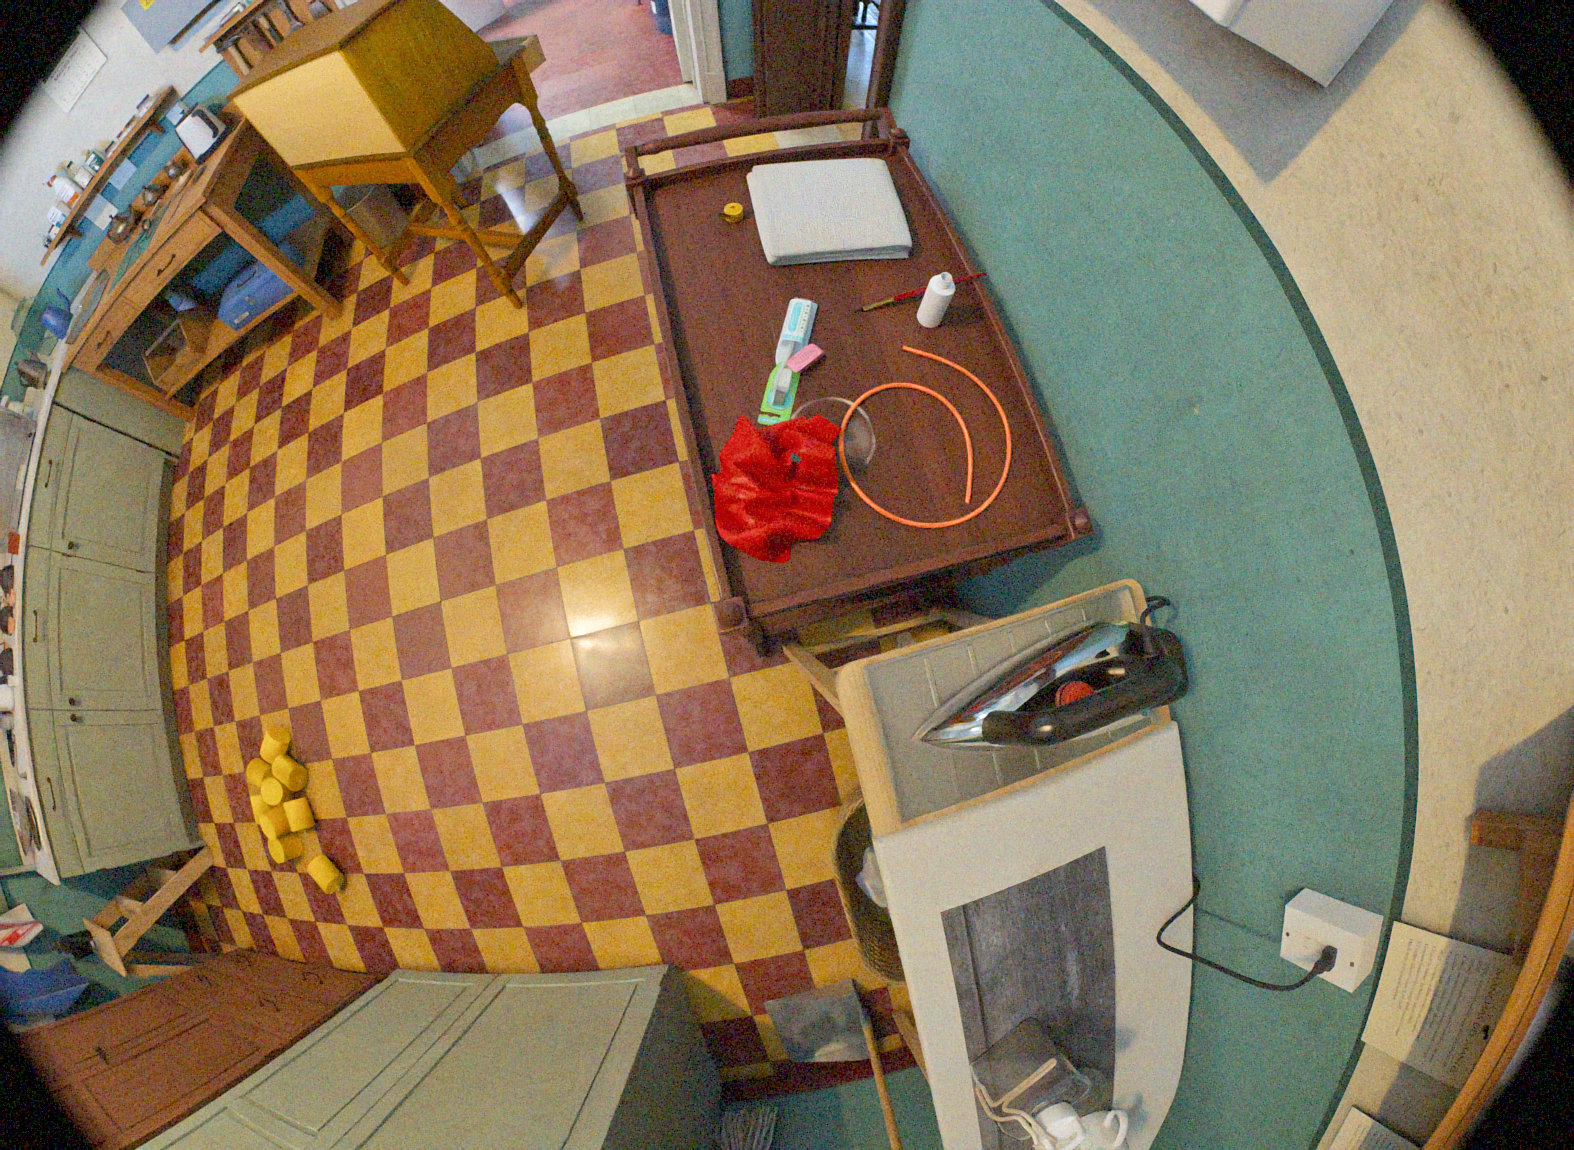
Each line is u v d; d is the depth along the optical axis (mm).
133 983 600
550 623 1370
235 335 1305
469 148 948
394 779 1306
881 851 461
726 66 1489
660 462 1428
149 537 1270
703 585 1382
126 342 1022
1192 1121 379
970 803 477
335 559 1398
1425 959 121
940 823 465
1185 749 522
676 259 668
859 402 629
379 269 1560
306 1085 509
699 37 1322
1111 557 625
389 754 1317
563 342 1485
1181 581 495
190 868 1087
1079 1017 422
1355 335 206
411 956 1221
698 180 691
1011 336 713
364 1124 458
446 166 920
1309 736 323
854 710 490
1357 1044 158
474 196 1598
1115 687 362
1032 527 613
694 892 1272
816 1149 845
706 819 1300
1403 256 134
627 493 1417
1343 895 251
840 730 1331
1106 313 494
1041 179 496
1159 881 447
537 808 1302
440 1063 740
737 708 1340
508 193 1592
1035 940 439
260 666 1349
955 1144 399
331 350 1512
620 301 1503
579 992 1095
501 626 1369
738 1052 1195
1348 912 233
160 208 688
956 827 462
